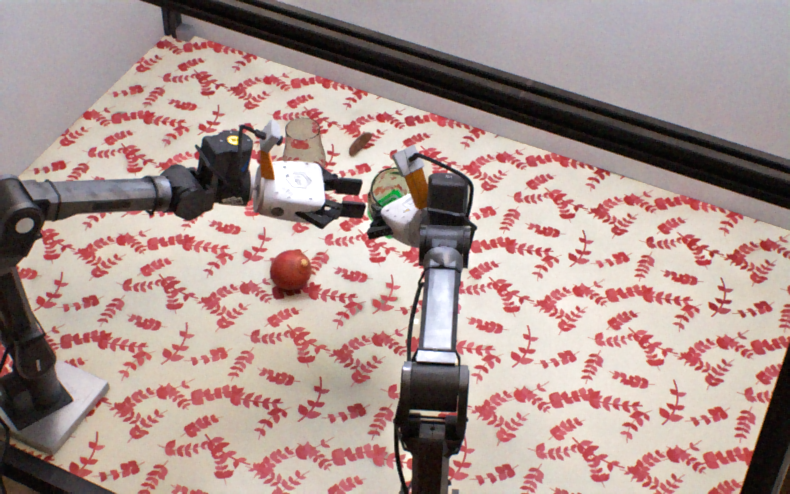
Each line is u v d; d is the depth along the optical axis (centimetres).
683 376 228.3
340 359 230.4
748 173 115.1
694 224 253.9
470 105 124.7
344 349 232.0
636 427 220.8
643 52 242.4
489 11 252.5
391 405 223.6
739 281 243.7
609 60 247.0
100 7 268.3
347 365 229.5
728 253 248.7
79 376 225.1
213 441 218.2
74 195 196.9
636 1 236.2
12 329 206.1
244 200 214.4
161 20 290.6
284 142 269.5
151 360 230.0
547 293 241.4
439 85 125.5
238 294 240.7
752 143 244.2
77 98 271.5
